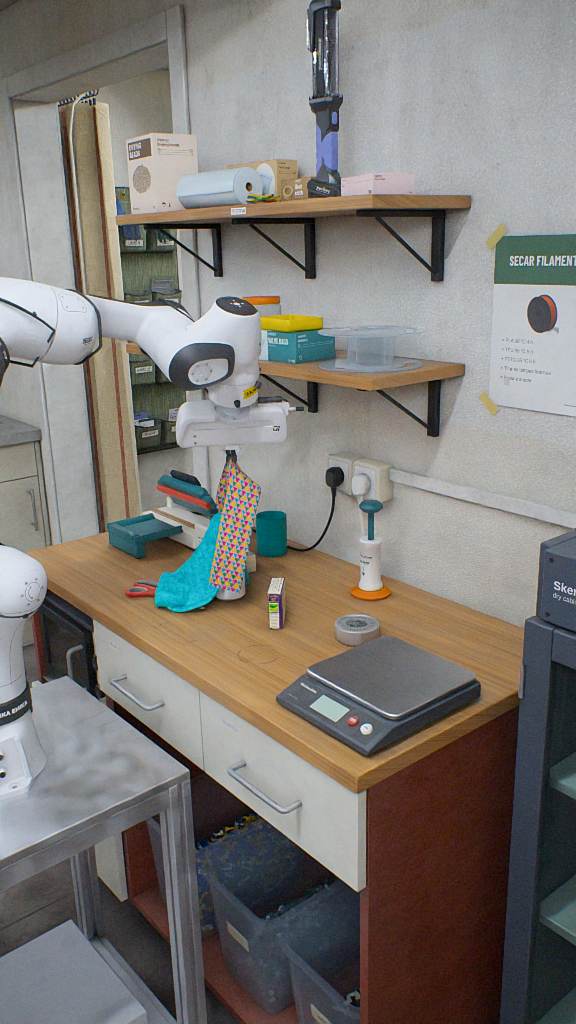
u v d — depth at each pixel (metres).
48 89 2.725
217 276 2.172
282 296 2.015
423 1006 1.424
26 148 2.953
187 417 1.503
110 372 3.292
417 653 1.423
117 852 1.968
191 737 1.549
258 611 1.715
